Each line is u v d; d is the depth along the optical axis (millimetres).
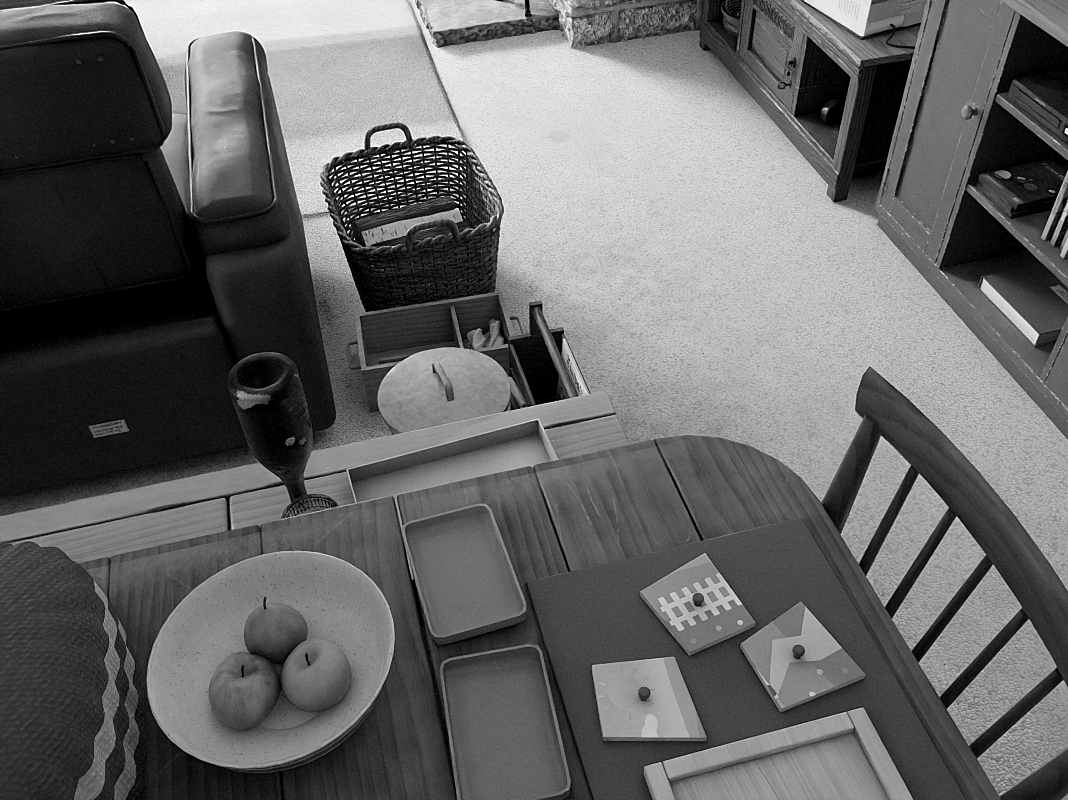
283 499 1571
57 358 1908
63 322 2103
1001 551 937
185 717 961
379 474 1595
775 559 1108
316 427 2193
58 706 834
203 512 1557
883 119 2751
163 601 1097
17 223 1719
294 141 3217
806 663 1007
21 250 1767
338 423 2318
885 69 2640
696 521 1157
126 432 2066
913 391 2338
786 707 974
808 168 3028
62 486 2205
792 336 2488
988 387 2340
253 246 1894
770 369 2405
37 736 811
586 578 1096
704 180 2998
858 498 2116
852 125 2723
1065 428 2213
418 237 2566
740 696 991
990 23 2168
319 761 961
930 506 2095
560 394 2225
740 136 3172
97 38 1488
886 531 1108
